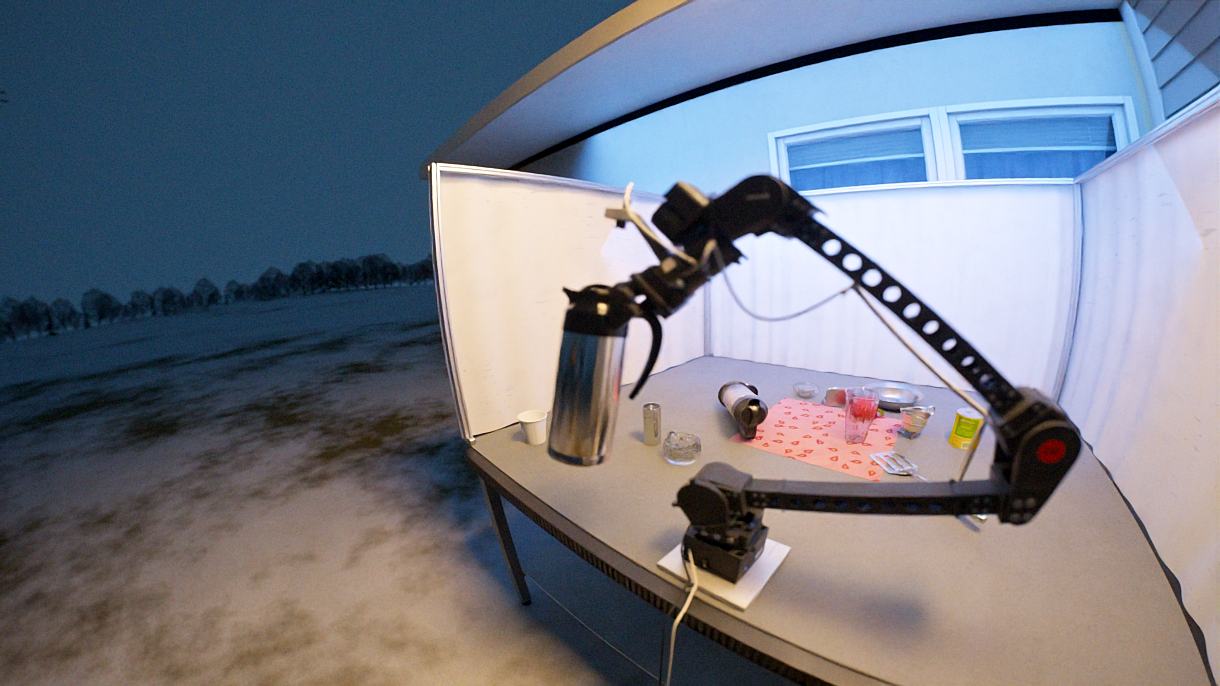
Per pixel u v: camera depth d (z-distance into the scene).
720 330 1.728
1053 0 0.437
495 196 0.949
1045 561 0.285
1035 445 0.202
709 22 1.035
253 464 1.892
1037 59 0.605
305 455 2.124
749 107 1.456
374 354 5.636
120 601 0.530
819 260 1.326
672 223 0.400
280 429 2.520
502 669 0.781
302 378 4.156
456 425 2.799
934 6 0.698
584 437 0.442
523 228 1.021
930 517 0.473
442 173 0.831
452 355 0.887
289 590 0.948
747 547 0.415
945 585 0.324
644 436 0.901
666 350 1.572
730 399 0.939
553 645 0.894
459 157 2.526
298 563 1.114
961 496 0.263
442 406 3.231
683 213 0.390
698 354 1.759
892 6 0.764
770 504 0.402
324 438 2.429
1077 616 0.178
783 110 1.352
